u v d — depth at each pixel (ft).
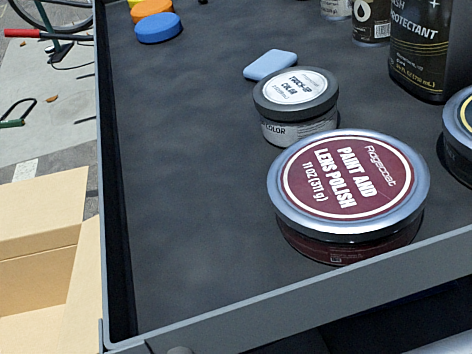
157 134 1.813
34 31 6.110
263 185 1.464
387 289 1.041
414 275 1.034
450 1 1.370
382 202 1.105
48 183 4.417
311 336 2.159
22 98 8.638
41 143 7.231
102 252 1.141
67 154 6.863
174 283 1.234
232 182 1.505
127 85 2.194
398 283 1.038
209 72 2.133
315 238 1.124
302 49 2.129
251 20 2.507
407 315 2.236
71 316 3.223
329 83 1.528
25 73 9.541
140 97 2.076
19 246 4.096
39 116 7.946
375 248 1.107
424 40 1.498
